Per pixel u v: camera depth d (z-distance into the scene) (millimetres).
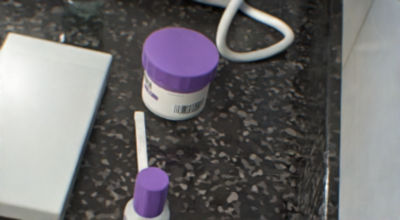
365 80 353
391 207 262
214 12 536
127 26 502
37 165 382
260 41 524
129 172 412
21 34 472
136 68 474
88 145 419
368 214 291
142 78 469
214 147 440
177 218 397
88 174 404
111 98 450
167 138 437
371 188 296
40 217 369
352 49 404
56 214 365
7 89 415
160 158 424
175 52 423
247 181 427
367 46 366
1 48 438
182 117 445
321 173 370
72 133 403
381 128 301
